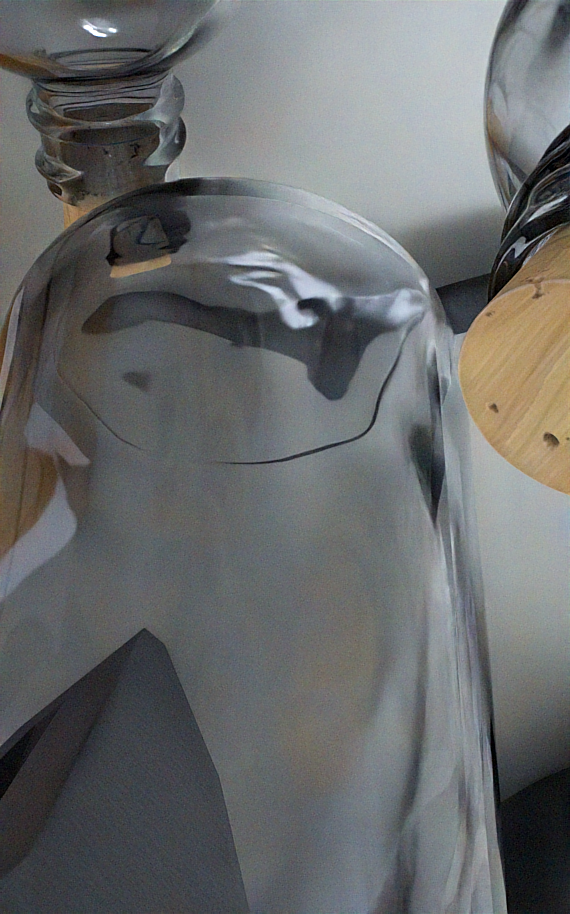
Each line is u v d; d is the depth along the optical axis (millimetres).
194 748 66
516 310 83
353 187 208
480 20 185
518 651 246
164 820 53
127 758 56
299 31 197
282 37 199
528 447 88
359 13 192
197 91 210
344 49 196
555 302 81
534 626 241
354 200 209
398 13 189
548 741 255
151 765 58
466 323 201
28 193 237
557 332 82
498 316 84
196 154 217
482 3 183
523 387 86
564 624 237
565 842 230
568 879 230
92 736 55
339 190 209
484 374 86
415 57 192
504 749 261
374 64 195
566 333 82
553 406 86
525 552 232
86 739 54
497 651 248
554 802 235
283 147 209
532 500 225
